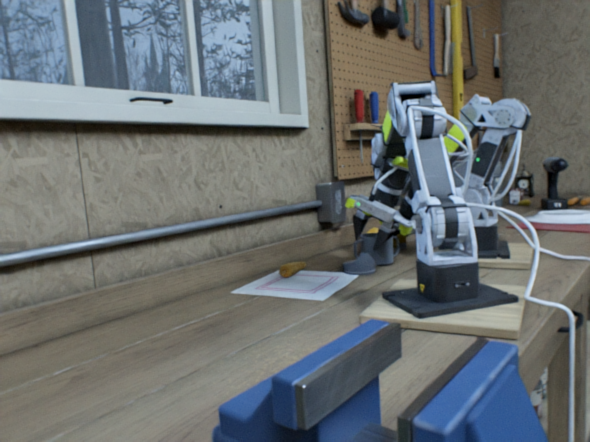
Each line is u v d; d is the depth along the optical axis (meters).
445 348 0.627
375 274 1.052
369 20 1.496
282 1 1.250
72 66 0.871
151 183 0.929
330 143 1.392
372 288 0.940
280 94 1.299
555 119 2.503
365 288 0.944
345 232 1.424
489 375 0.256
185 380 0.583
